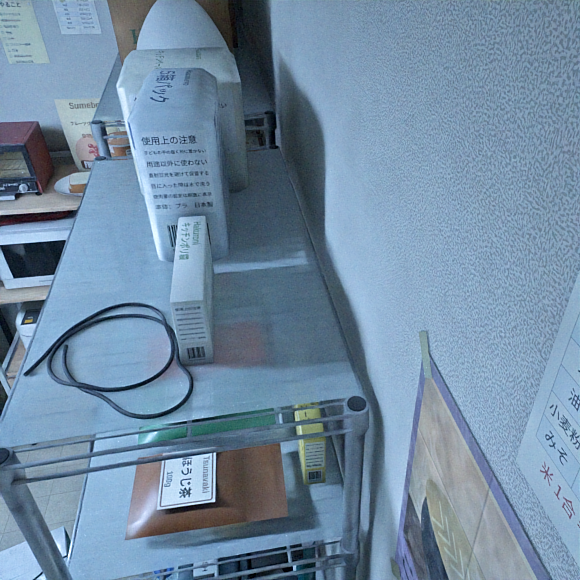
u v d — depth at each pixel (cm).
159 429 63.3
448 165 38.4
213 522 82.9
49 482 267.6
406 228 48.7
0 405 279.8
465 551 43.6
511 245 31.1
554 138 26.3
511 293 31.6
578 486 27.4
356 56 59.5
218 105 93.2
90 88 233.5
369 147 57.9
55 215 230.3
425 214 43.7
